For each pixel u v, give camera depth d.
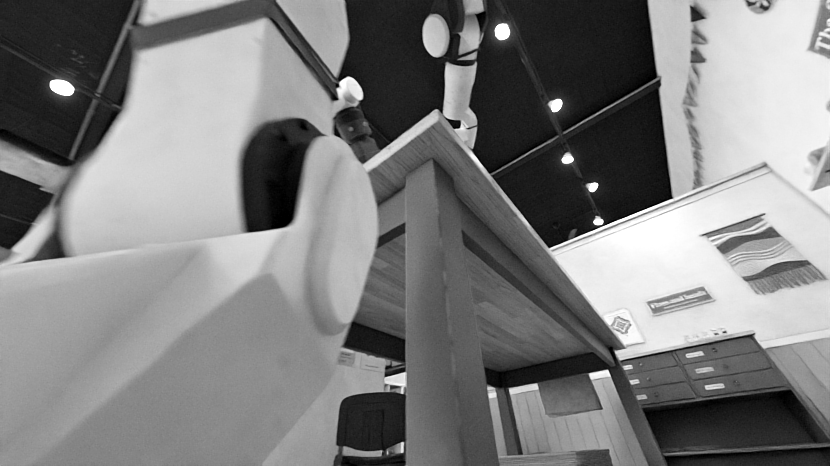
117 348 0.086
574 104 4.001
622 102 3.944
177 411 0.088
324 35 0.282
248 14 0.203
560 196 5.415
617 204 5.684
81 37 3.087
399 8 3.048
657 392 2.113
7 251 0.853
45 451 0.064
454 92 0.686
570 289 0.924
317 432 2.086
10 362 0.068
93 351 0.084
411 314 0.344
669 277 2.731
